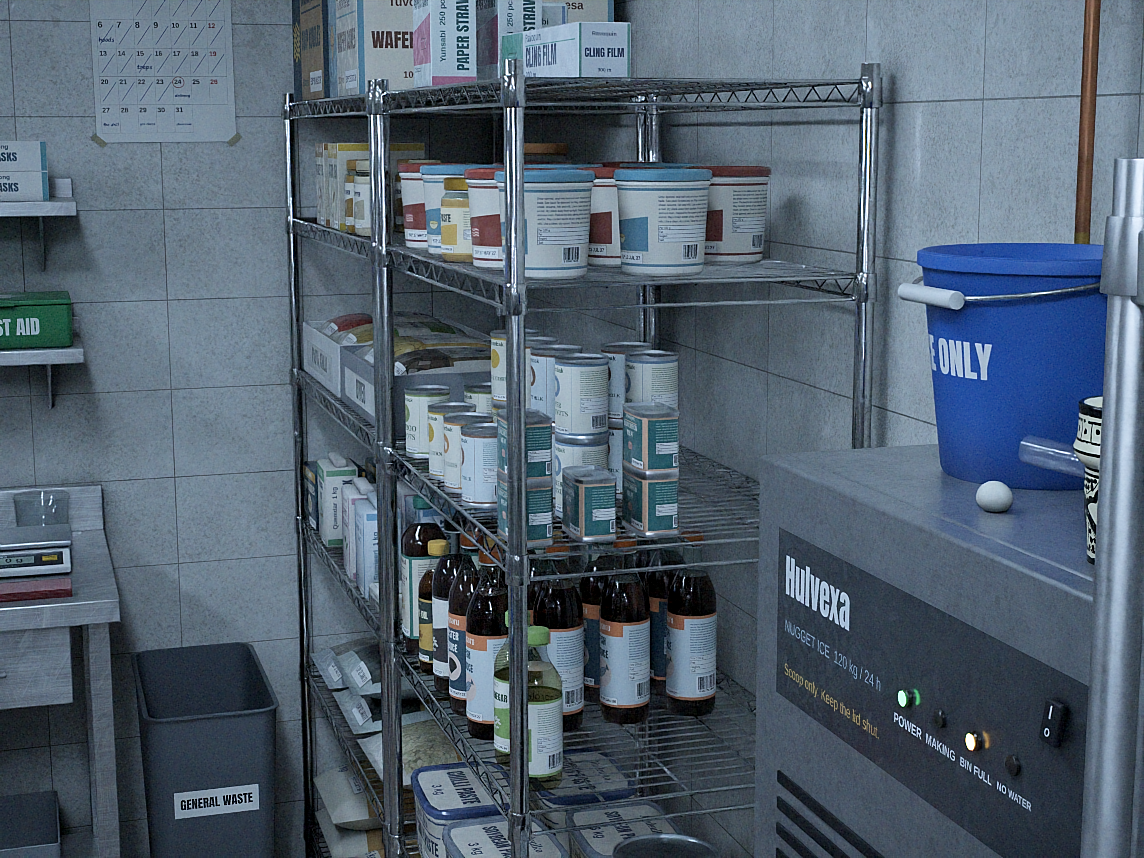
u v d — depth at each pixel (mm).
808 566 1551
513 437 2128
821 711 1541
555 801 2850
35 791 3902
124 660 3917
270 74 3811
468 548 2557
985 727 1272
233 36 3774
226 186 3820
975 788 1291
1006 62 1964
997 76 1983
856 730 1476
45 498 3768
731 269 2354
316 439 3972
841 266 2388
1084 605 1144
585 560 2966
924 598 1351
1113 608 866
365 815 3783
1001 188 1988
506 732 2364
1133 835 1107
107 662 3286
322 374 3605
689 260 2232
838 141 2376
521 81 2057
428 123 3935
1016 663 1227
